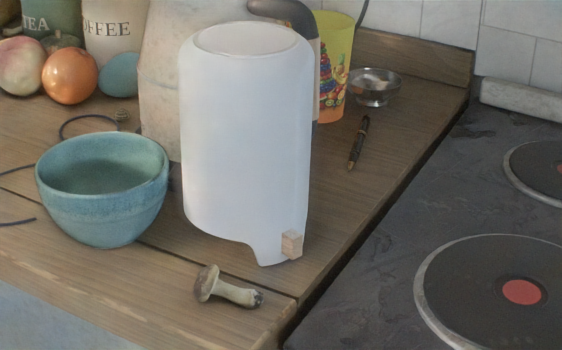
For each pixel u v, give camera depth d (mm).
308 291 660
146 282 655
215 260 686
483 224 762
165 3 721
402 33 1065
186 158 650
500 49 1004
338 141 896
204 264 681
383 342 607
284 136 619
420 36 1054
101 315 642
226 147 614
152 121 777
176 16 717
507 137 937
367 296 659
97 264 674
